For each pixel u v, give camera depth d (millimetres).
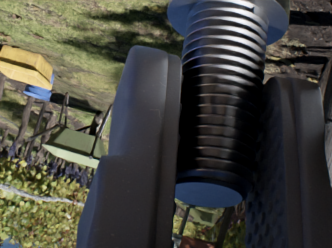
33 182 10145
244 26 173
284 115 158
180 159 162
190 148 159
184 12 185
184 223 8226
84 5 4036
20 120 13099
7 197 8060
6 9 4820
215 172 154
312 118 158
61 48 5533
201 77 167
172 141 149
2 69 6448
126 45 4729
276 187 150
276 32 184
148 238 132
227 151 157
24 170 9155
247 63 168
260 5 175
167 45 4360
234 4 175
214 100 164
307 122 157
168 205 138
